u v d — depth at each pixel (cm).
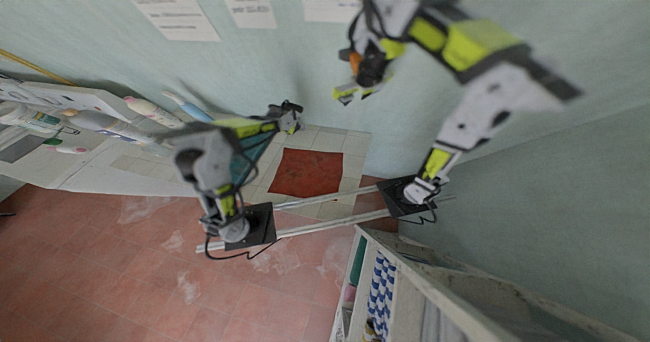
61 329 93.6
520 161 50.0
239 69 45.8
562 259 34.1
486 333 17.7
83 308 99.3
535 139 47.3
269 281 106.4
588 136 36.1
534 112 37.9
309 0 25.6
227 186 26.1
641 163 28.0
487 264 49.7
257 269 110.5
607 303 26.9
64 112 43.5
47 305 100.3
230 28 33.4
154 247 119.4
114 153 71.1
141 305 100.0
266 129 30.2
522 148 50.5
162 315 97.0
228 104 68.9
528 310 36.1
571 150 38.4
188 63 47.3
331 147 64.6
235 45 37.6
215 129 20.0
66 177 59.3
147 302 100.8
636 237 26.3
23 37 49.6
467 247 58.9
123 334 92.2
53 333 92.6
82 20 38.3
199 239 122.1
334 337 81.5
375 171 128.6
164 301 101.0
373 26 19.7
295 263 112.1
